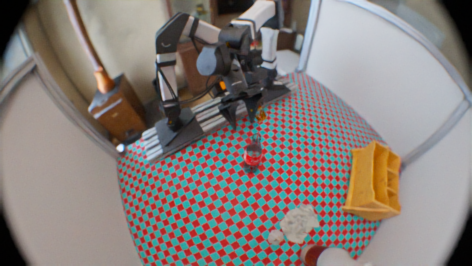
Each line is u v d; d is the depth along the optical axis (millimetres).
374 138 580
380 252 206
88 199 266
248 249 368
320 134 611
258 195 474
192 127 598
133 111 1298
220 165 545
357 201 349
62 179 188
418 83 261
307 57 826
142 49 1379
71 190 209
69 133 277
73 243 120
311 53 790
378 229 317
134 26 1098
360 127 627
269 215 431
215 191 487
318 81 864
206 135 629
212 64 272
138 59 1441
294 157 552
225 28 296
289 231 386
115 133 1315
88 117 1267
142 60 1486
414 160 362
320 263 216
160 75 376
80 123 332
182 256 349
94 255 160
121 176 513
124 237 329
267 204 454
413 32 158
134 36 1191
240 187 494
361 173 403
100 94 1057
